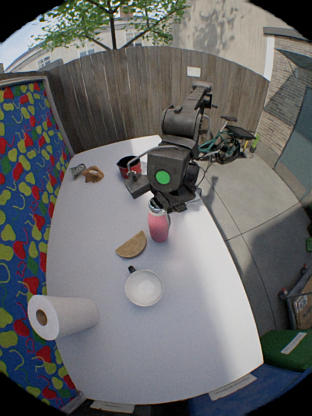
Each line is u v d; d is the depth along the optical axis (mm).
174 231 530
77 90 994
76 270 432
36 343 130
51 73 611
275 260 1053
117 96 1262
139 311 351
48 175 600
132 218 573
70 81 845
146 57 862
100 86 1069
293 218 1347
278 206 1499
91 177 709
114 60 810
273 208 1484
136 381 155
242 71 1000
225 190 1702
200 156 2206
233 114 1762
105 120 1502
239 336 248
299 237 1149
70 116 1252
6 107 166
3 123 188
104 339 274
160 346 267
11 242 264
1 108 140
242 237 1281
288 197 1600
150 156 195
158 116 1662
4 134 216
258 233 1286
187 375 171
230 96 1451
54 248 483
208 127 1774
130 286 378
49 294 352
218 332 279
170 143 233
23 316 166
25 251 328
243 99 1483
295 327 363
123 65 905
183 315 337
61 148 773
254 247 1192
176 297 379
